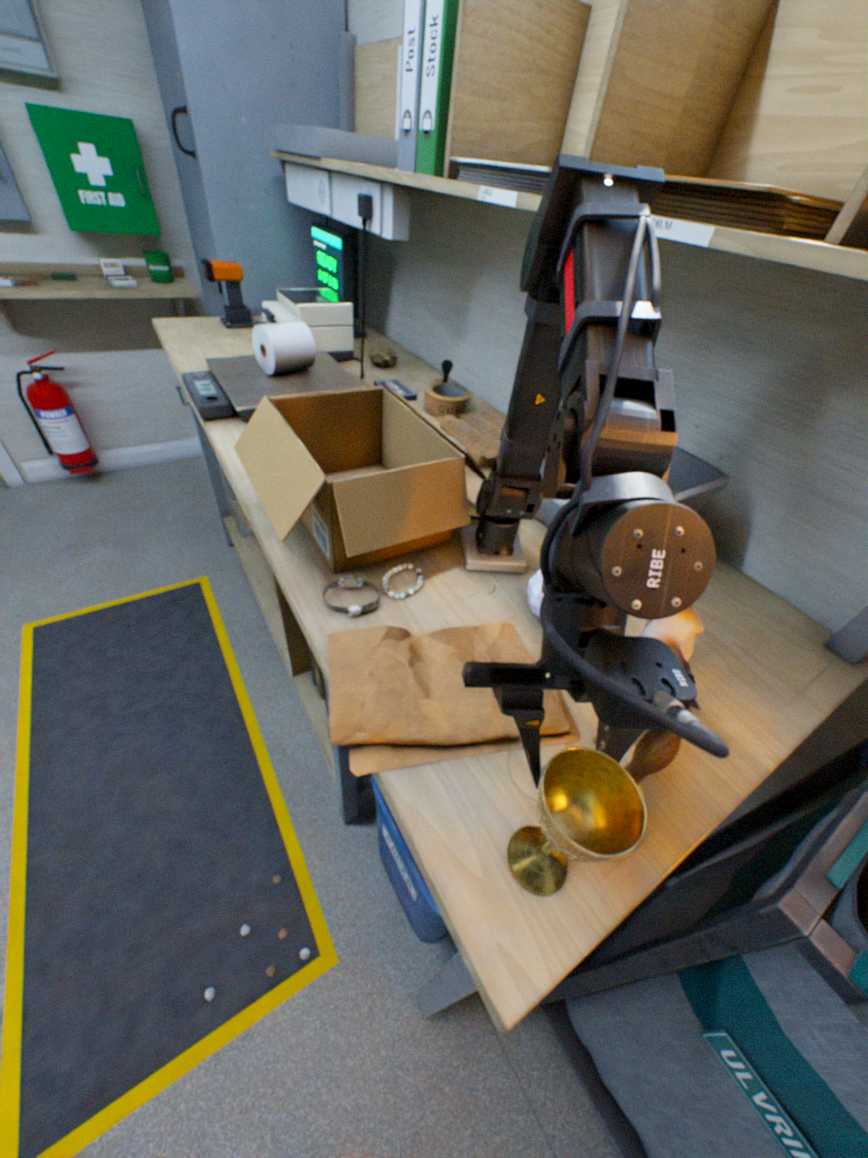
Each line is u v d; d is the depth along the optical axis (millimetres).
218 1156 786
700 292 691
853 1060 382
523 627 591
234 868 1095
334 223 1498
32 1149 767
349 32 1246
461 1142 827
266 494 597
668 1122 678
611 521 227
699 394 735
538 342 457
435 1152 816
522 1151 828
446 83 678
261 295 1516
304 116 1297
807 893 376
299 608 572
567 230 358
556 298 445
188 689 1433
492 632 575
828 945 351
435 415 1054
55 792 1173
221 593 1755
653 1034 646
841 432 596
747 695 549
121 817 1149
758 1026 468
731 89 553
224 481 2328
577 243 329
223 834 1145
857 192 344
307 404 713
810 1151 451
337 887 1094
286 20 1165
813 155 520
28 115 1495
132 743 1289
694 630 451
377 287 1512
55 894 1020
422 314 1335
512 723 462
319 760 1317
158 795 1195
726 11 491
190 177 1390
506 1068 903
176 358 1151
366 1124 830
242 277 1322
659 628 452
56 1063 840
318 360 1126
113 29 1479
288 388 975
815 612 683
